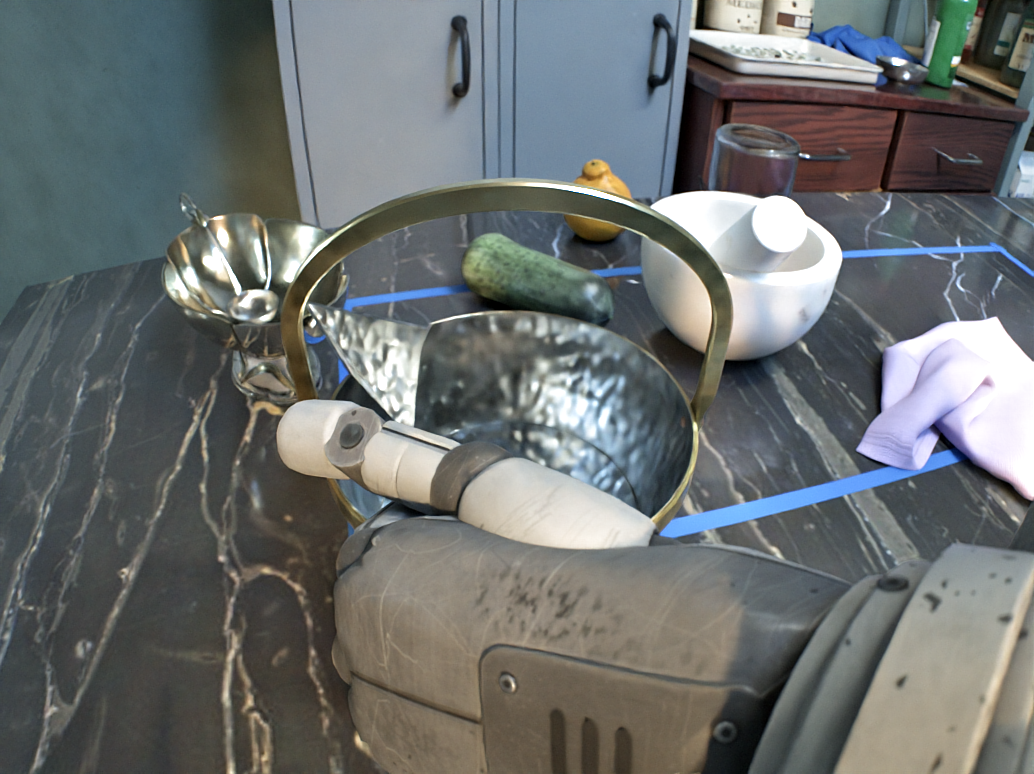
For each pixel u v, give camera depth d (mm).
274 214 1201
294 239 481
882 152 954
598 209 230
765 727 69
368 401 334
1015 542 68
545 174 913
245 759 264
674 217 508
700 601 79
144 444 424
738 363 502
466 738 92
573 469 382
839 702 58
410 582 99
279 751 269
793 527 377
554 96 841
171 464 410
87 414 447
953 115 947
